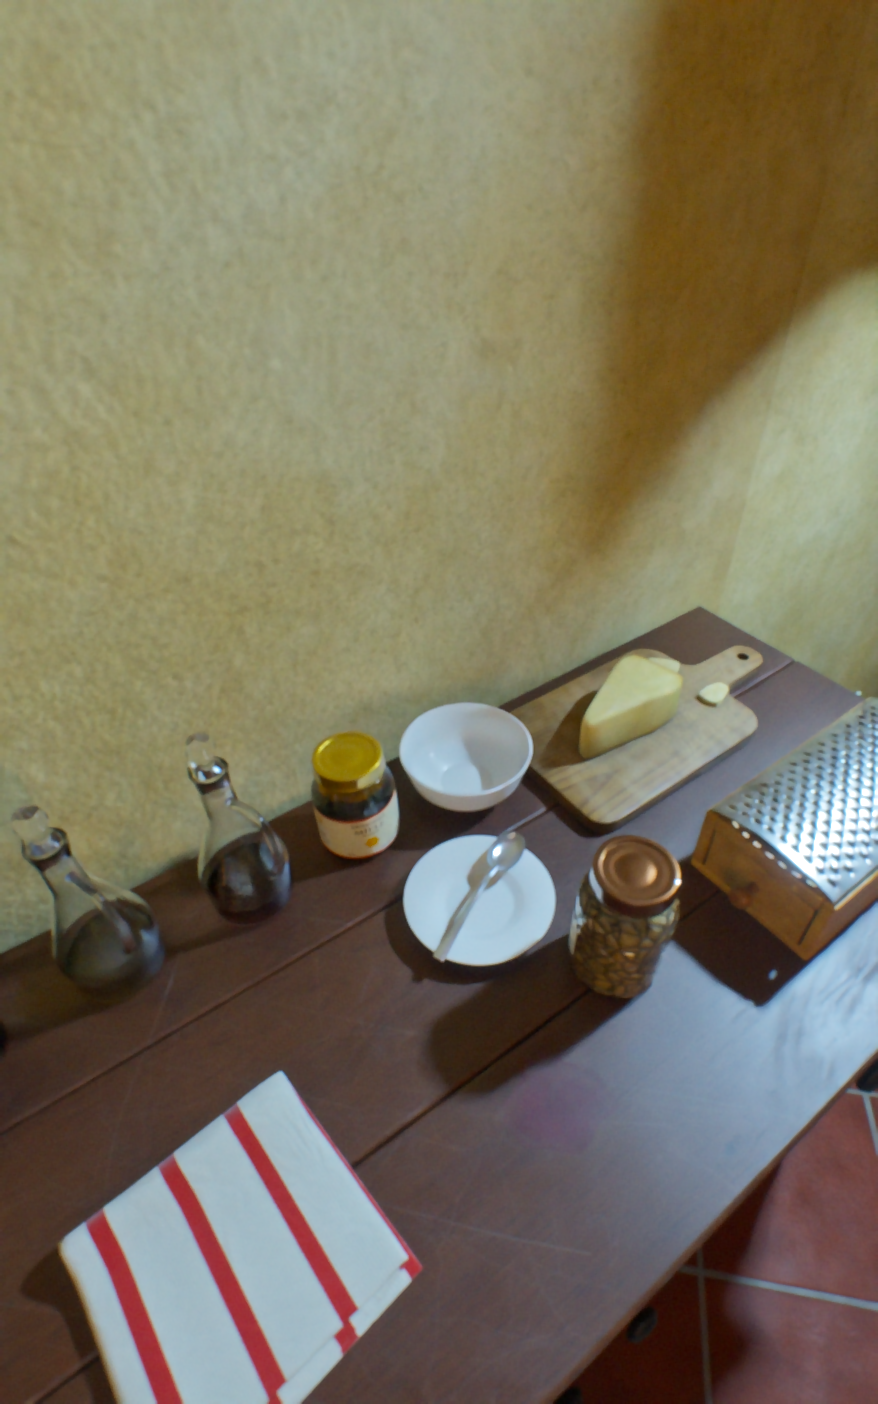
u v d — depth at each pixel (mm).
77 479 431
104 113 351
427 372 531
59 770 528
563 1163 439
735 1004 512
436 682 722
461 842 611
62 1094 478
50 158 348
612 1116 459
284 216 421
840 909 498
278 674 601
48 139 344
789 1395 958
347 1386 364
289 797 687
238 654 567
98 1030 509
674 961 539
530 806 660
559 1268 399
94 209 368
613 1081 475
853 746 595
